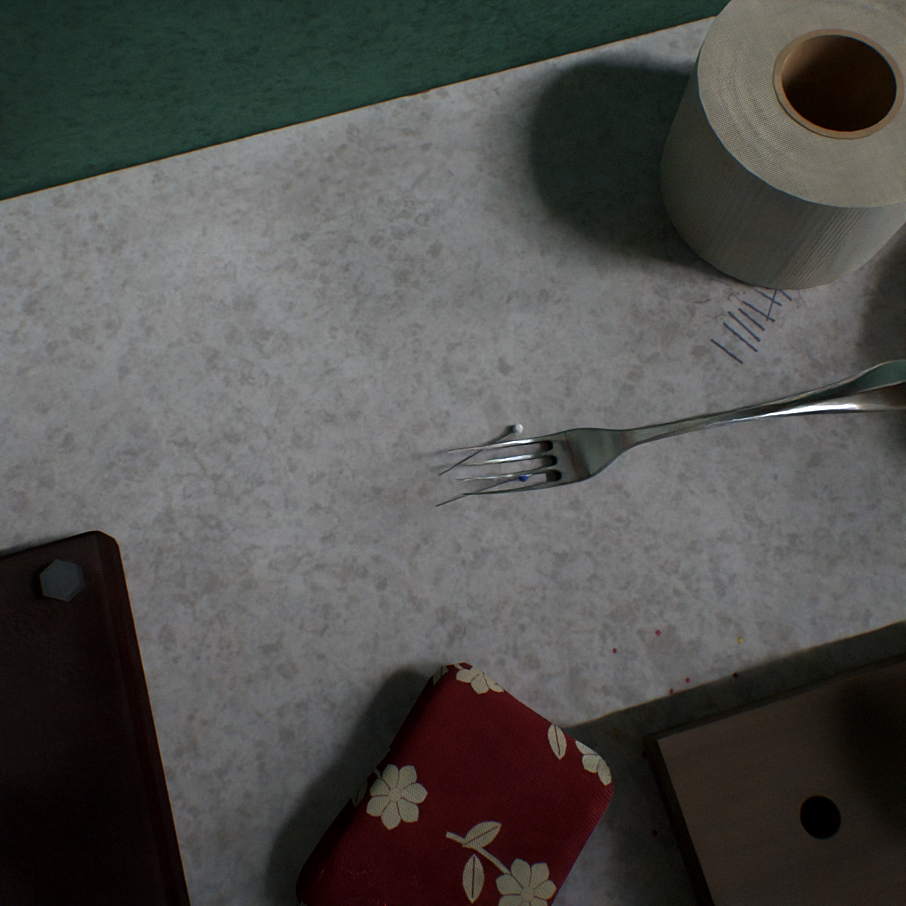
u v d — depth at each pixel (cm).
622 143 42.7
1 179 41.0
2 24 33.3
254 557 37.2
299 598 36.8
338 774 34.9
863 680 32.9
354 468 38.3
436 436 38.7
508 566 37.1
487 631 36.4
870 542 37.3
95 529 37.6
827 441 38.6
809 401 38.5
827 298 40.4
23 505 37.9
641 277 40.7
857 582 36.9
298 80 40.7
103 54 36.0
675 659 36.0
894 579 36.9
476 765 32.7
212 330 40.1
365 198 41.9
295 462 38.4
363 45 39.8
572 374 39.5
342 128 43.0
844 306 40.3
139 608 36.7
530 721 33.3
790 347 39.8
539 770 32.7
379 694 35.7
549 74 43.8
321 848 32.6
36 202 41.9
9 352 39.8
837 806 31.7
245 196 42.0
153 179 42.2
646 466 38.3
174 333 40.0
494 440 38.6
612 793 32.7
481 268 40.9
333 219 41.6
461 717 33.2
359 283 40.7
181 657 36.1
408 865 31.8
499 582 36.9
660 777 33.5
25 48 34.7
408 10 38.7
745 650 36.1
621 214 41.6
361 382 39.4
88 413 39.0
